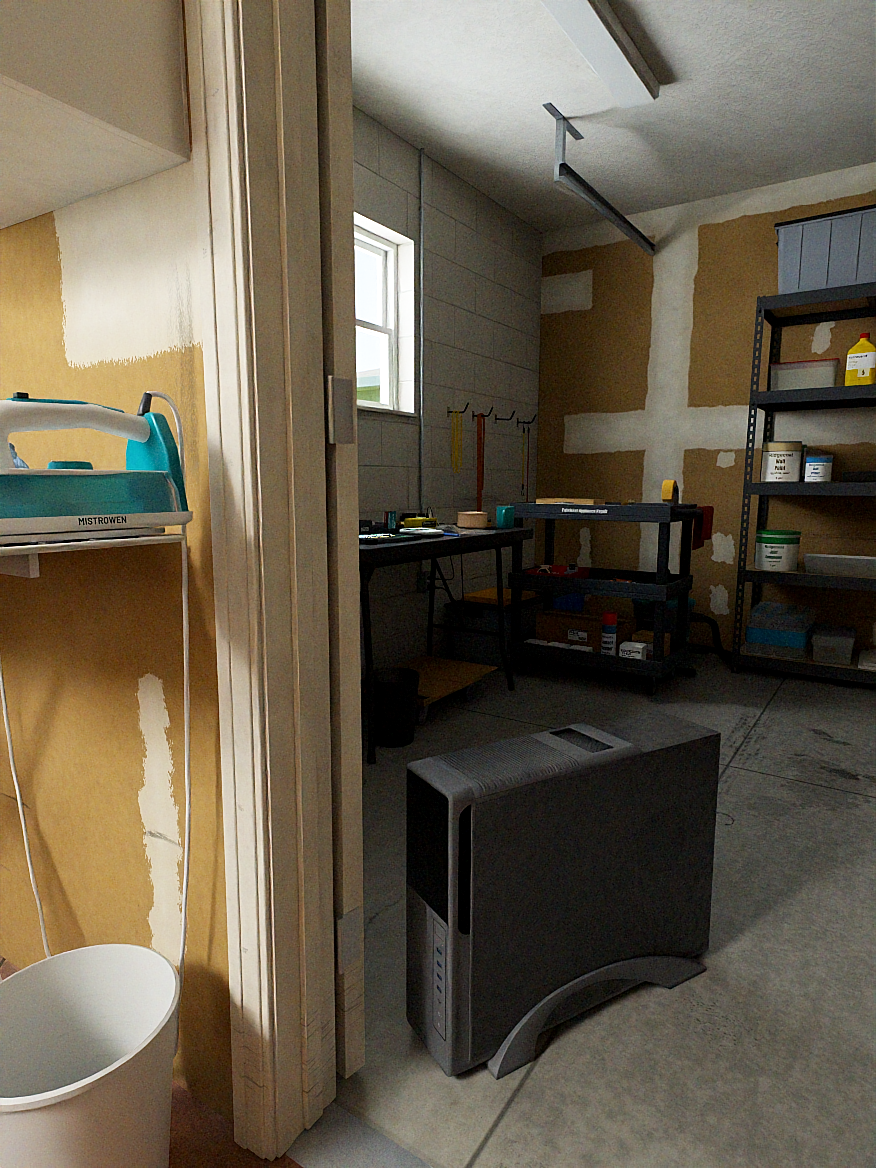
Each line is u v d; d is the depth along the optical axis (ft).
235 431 2.857
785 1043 4.035
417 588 11.544
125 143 2.735
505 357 13.359
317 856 3.319
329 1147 3.375
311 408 3.092
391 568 10.938
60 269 3.458
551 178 11.642
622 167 11.243
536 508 10.785
